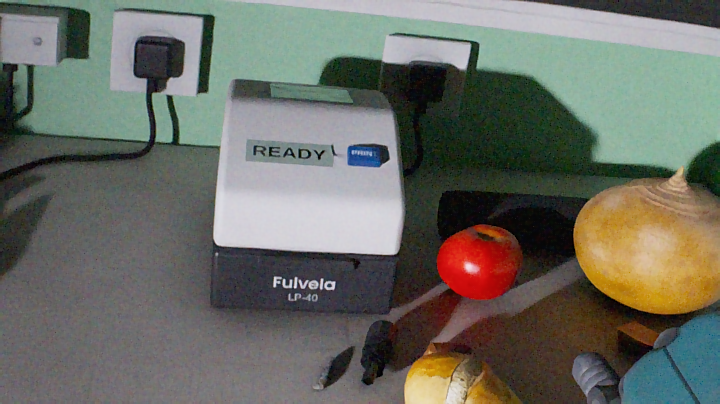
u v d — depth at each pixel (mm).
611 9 826
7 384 473
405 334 616
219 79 854
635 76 964
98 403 478
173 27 801
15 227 644
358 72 887
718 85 994
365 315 630
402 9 761
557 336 650
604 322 682
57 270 601
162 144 867
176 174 795
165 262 644
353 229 591
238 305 595
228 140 595
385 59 866
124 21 786
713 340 308
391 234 600
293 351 570
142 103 844
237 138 598
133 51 800
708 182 1043
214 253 576
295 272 594
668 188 684
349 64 881
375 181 604
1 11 732
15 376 481
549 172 974
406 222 789
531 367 605
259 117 617
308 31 857
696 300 660
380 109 660
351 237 594
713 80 989
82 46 805
